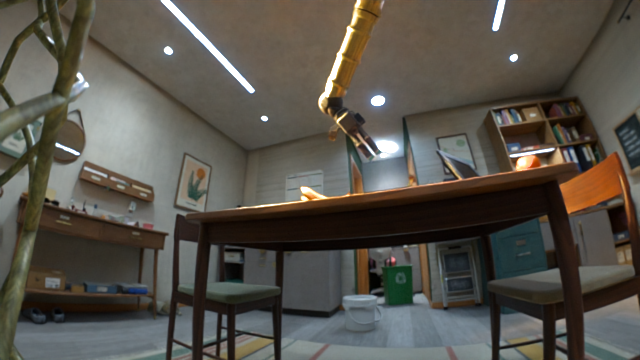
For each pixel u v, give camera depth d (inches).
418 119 112.41
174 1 55.27
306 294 88.09
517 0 46.62
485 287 71.68
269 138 139.65
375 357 42.52
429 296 89.12
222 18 63.88
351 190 120.11
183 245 95.95
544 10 45.84
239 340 54.16
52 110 2.63
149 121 86.94
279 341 41.59
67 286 43.95
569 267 11.71
